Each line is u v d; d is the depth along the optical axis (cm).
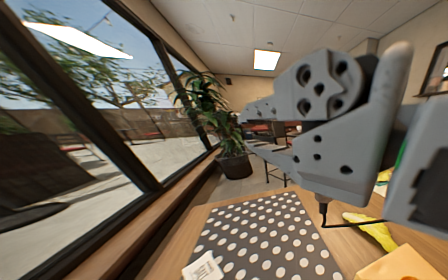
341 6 173.8
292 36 234.1
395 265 13.1
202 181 165.4
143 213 82.8
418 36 198.2
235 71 394.7
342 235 23.6
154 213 82.4
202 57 300.0
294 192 37.4
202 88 136.7
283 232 24.5
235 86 436.5
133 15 124.7
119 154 84.4
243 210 30.8
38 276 47.0
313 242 22.4
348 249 21.1
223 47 261.6
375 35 239.9
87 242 60.1
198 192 149.8
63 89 65.2
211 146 236.7
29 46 56.9
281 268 18.7
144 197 93.8
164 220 97.2
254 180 174.1
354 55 282.4
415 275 12.3
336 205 31.5
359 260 19.4
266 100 6.4
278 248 21.5
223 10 173.2
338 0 164.6
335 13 185.3
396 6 176.8
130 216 77.2
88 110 71.2
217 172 205.1
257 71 401.2
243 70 388.9
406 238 22.6
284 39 242.2
